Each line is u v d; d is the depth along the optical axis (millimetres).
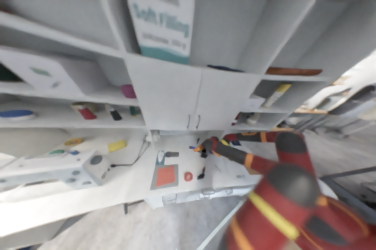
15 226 590
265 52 547
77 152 609
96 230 1037
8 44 590
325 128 3648
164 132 1182
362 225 478
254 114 882
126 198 676
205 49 656
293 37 708
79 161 582
